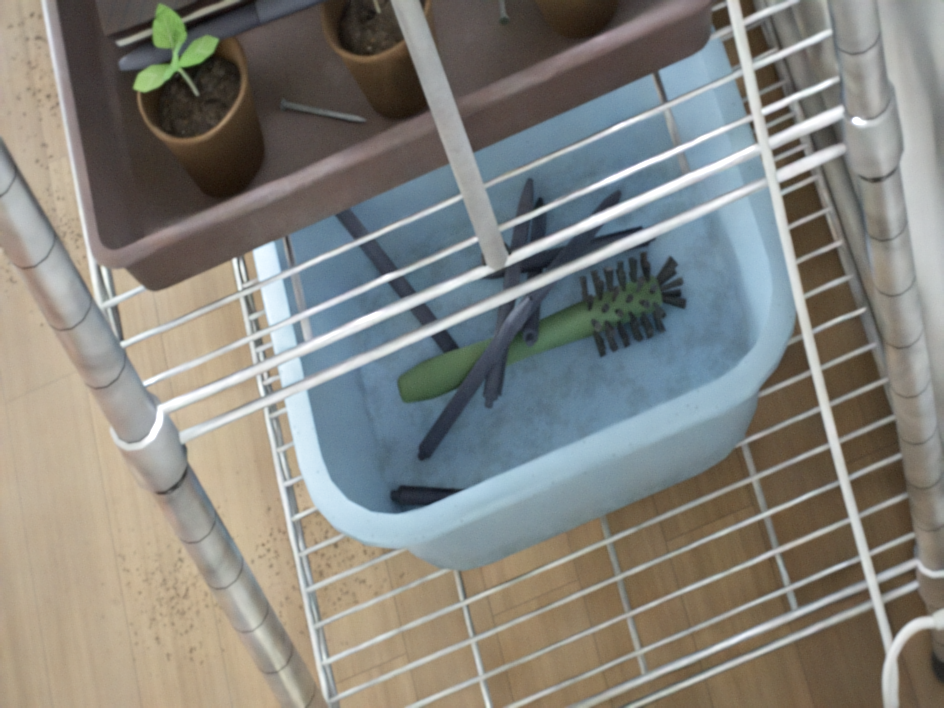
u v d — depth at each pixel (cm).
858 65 133.3
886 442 196.3
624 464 175.6
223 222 137.7
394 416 189.4
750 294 180.6
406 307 139.2
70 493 212.0
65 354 217.7
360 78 140.6
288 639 160.4
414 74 140.6
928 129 146.2
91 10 151.8
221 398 212.2
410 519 170.9
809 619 191.9
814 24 192.6
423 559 183.0
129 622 205.7
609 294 184.9
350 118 144.4
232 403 211.8
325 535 204.7
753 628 176.2
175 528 147.2
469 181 132.5
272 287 181.0
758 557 178.3
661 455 176.5
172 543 207.7
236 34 140.4
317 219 141.8
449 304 192.2
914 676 188.2
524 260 186.2
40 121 228.6
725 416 175.2
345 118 144.5
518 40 144.1
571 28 142.0
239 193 144.4
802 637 178.3
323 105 145.5
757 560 178.3
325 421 178.3
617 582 180.6
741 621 193.2
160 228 144.7
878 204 142.6
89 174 140.9
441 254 139.9
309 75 146.6
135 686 203.2
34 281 127.9
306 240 187.3
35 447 214.6
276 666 160.1
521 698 194.9
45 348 218.5
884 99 136.2
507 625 180.8
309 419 175.9
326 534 204.7
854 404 198.3
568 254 185.7
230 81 140.9
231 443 210.2
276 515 206.5
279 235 141.9
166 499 144.2
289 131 145.3
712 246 188.8
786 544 178.2
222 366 213.5
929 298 170.1
